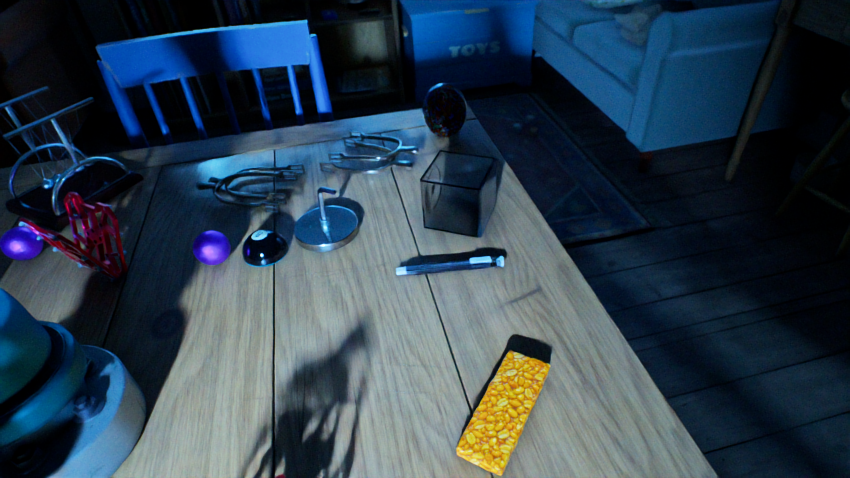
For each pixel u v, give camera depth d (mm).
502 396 465
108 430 421
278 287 605
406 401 482
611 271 1687
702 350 1433
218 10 2228
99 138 2521
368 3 2594
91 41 2237
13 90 1883
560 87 2808
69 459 397
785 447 1211
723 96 1936
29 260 656
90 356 474
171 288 609
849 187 2005
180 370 517
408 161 787
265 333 551
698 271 1674
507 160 2228
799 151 2221
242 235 683
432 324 553
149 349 539
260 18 2356
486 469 425
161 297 598
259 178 791
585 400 477
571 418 463
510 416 450
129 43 910
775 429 1246
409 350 528
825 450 1202
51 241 587
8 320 368
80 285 617
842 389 1325
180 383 505
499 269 617
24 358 374
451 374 503
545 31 2676
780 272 1659
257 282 613
